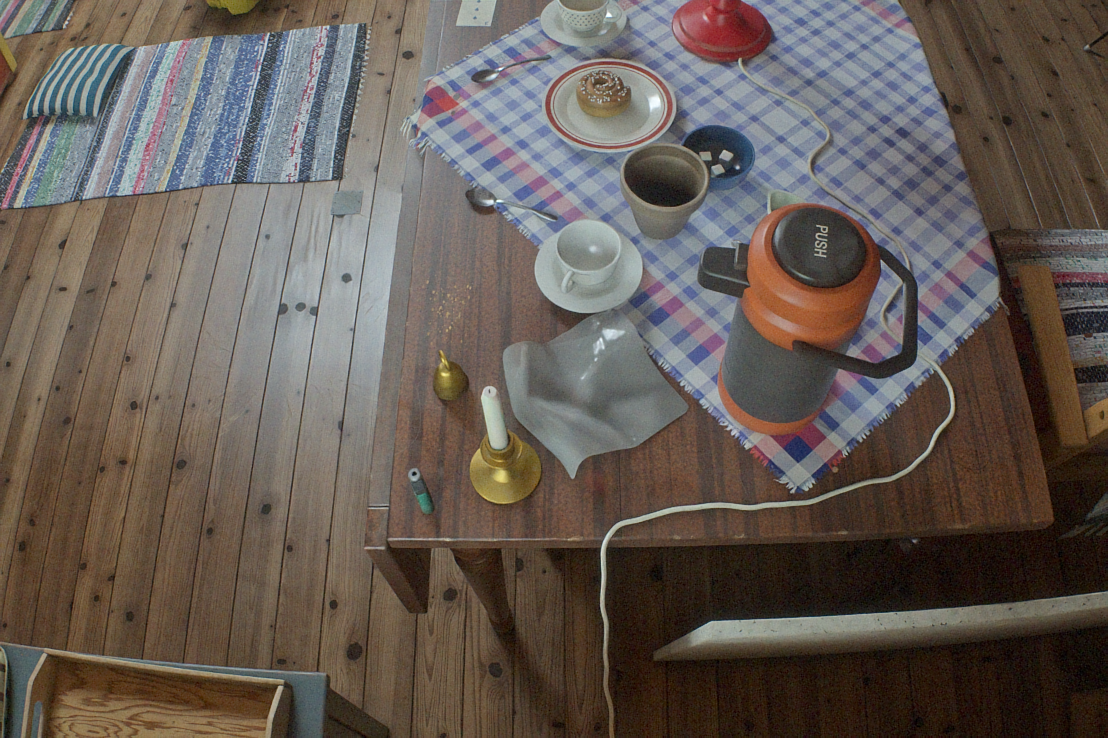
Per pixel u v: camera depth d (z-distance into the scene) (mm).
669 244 1226
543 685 1661
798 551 1772
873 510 1034
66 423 1956
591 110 1324
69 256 2197
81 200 2292
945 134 1313
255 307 2093
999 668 1631
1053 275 1494
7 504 1857
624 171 1162
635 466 1072
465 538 1035
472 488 1064
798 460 1068
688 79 1383
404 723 1630
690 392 1117
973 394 1103
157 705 1209
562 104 1347
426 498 1011
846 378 1119
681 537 1029
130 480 1883
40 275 2172
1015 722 1575
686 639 1114
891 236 1220
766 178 1280
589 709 1637
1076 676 1608
